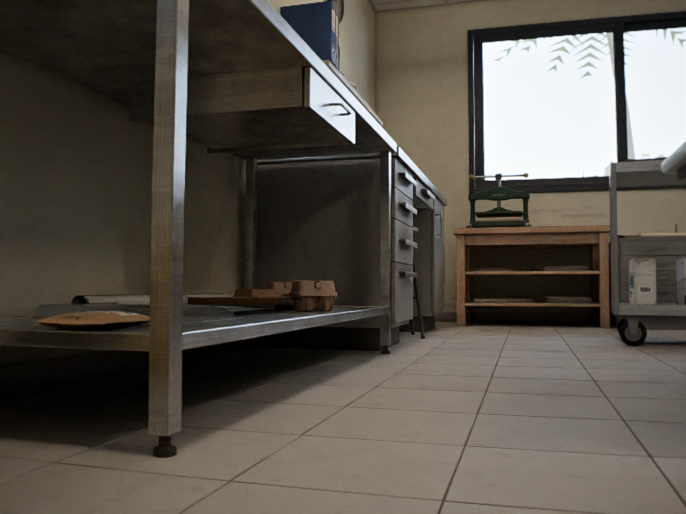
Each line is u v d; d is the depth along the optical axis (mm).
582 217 5061
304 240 2938
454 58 5402
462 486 884
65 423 1276
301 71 1684
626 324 3065
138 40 1508
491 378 1974
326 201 2919
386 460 1021
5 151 1576
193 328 1174
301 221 2947
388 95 5542
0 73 1560
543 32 5201
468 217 5305
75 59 1630
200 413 1397
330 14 3315
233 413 1401
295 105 1683
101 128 1947
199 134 2038
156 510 781
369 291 2843
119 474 931
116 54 1598
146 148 2183
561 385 1814
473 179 4988
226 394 1651
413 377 1984
